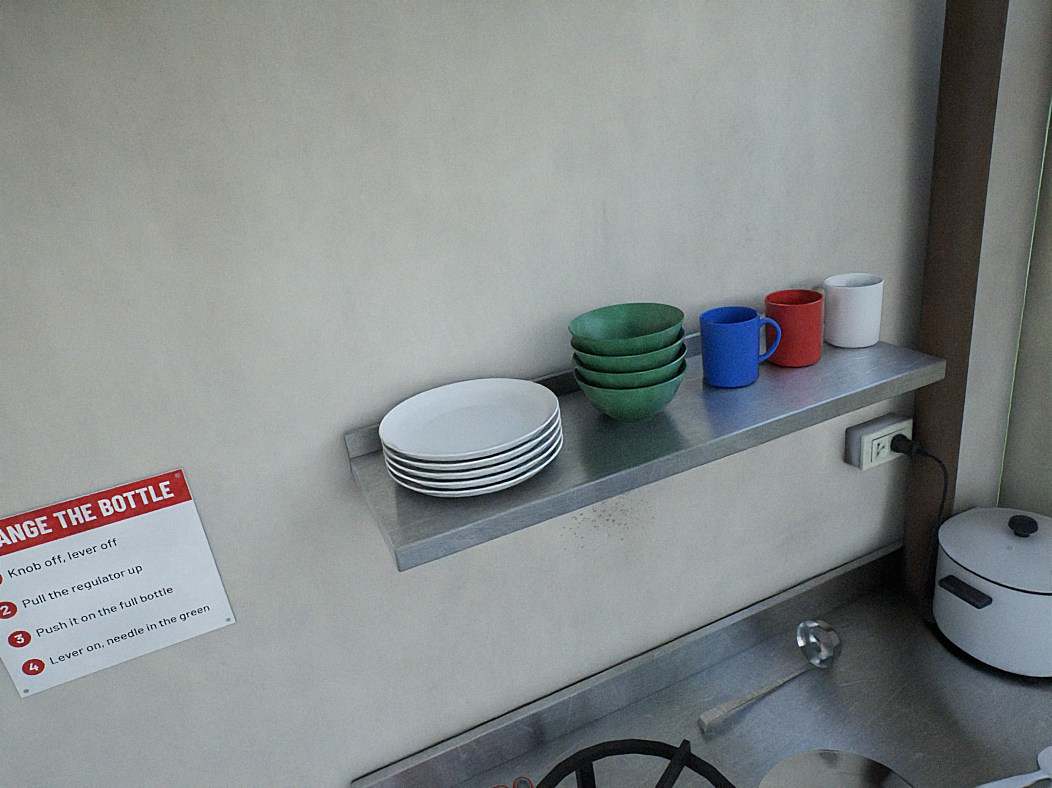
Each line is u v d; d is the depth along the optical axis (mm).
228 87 791
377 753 1144
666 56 983
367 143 866
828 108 1114
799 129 1104
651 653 1301
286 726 1063
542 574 1166
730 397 982
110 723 956
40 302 782
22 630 873
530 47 907
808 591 1403
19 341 785
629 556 1228
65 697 922
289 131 828
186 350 855
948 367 1261
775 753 1169
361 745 1127
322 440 955
